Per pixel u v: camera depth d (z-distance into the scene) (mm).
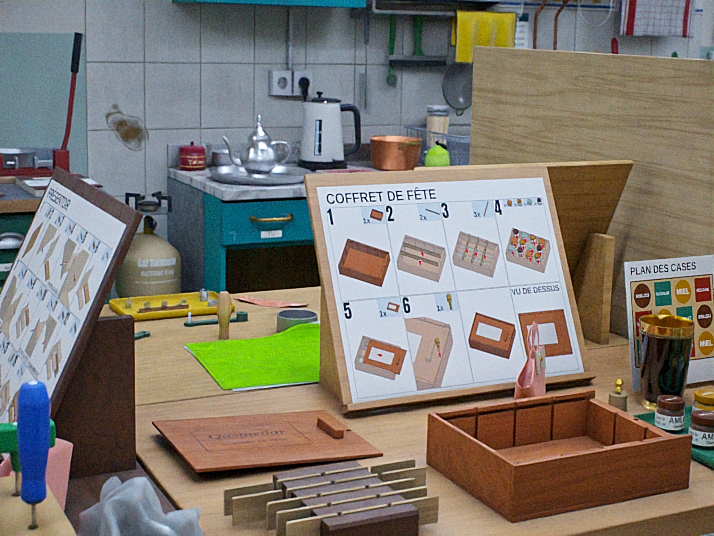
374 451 1559
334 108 4069
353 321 1743
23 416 1103
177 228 4026
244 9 4146
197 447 1515
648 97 2099
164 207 3902
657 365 1756
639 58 2115
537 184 1957
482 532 1332
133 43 3988
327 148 4065
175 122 4098
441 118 4386
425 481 1418
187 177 3906
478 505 1407
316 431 1620
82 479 1452
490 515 1379
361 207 1803
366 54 4338
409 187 1850
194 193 3840
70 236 1590
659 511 1404
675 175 2047
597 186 2089
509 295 1872
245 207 3651
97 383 1448
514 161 2491
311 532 1261
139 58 4005
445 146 4103
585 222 2132
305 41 4272
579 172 2050
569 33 4786
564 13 4759
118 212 1460
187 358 1976
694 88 1993
